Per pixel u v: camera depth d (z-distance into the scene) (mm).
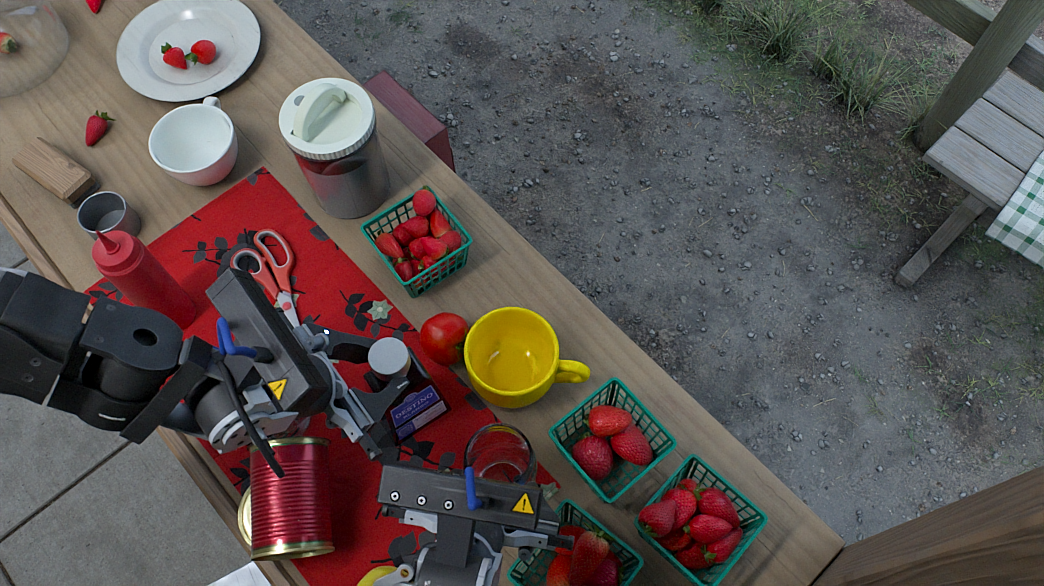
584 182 2171
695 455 878
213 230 1076
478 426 958
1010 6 1763
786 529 905
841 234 2096
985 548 552
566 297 1030
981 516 578
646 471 871
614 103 2284
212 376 627
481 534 683
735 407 1899
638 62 2346
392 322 1016
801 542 899
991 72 1902
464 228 1075
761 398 1908
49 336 563
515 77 2327
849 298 2018
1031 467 1832
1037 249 1591
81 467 1846
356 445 949
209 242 1068
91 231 1025
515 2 2448
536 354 985
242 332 619
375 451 723
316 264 1053
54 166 1080
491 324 955
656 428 956
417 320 1018
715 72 2327
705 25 2402
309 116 942
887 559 702
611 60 2343
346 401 741
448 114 2263
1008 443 1857
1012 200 1603
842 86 2260
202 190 1104
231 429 635
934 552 614
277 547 815
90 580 1740
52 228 1080
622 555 895
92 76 1191
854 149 2209
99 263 862
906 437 1864
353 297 1032
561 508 859
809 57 2347
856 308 2005
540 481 930
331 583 884
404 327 1014
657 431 955
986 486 1815
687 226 2109
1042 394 1901
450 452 945
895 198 2141
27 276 597
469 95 2300
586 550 828
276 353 606
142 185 1108
